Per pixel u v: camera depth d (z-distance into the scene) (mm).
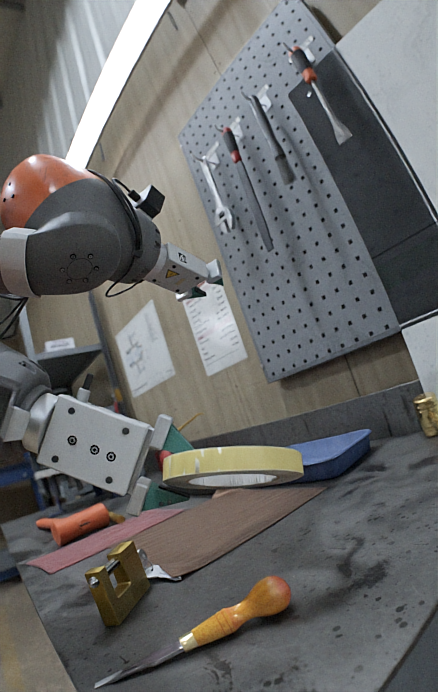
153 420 1610
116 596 329
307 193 785
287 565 348
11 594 2676
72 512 1119
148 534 620
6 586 2919
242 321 1073
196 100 1066
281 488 660
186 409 1383
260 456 265
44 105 2351
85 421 297
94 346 1789
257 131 857
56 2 2049
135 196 532
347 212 720
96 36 1586
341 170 710
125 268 456
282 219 851
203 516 636
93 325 1996
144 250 458
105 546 612
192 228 1183
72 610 369
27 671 1453
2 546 3301
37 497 3298
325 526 414
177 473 272
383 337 707
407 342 670
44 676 1394
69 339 1746
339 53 649
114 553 370
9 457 286
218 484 342
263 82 811
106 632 303
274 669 198
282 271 879
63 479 1280
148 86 1259
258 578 339
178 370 1381
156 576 402
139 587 373
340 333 784
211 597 327
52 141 2278
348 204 714
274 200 859
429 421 588
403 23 537
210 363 1165
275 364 945
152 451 1602
